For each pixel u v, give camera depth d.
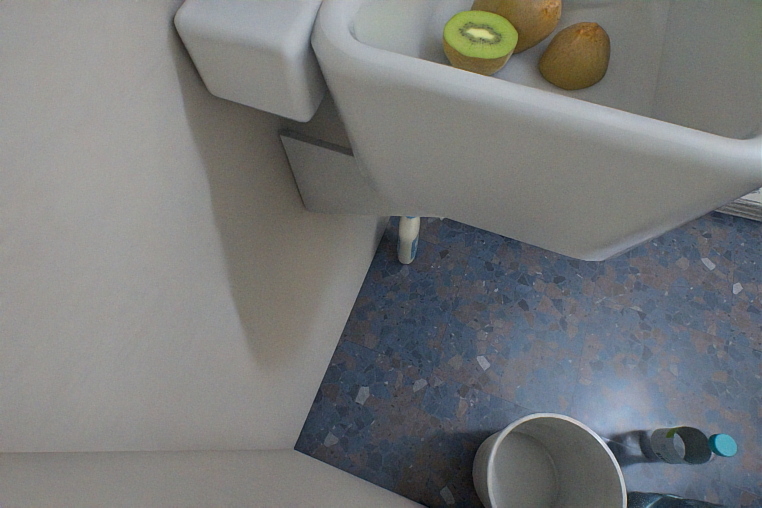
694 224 1.102
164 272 0.308
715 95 0.254
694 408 0.929
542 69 0.378
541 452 0.899
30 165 0.193
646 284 1.042
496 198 0.277
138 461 0.319
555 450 0.860
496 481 0.880
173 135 0.272
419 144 0.253
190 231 0.322
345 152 0.388
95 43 0.203
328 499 0.489
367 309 1.034
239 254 0.406
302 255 0.576
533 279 1.054
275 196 0.440
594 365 0.970
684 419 0.921
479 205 0.294
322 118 0.491
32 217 0.201
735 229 1.094
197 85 0.278
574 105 0.200
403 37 0.327
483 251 1.087
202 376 0.415
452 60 0.361
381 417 0.937
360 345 1.001
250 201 0.394
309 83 0.250
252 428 0.610
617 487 0.675
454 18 0.360
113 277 0.262
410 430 0.926
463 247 1.093
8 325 0.207
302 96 0.251
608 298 1.031
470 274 1.063
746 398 0.935
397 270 1.072
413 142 0.253
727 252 1.070
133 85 0.231
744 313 1.008
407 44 0.340
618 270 1.058
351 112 0.251
